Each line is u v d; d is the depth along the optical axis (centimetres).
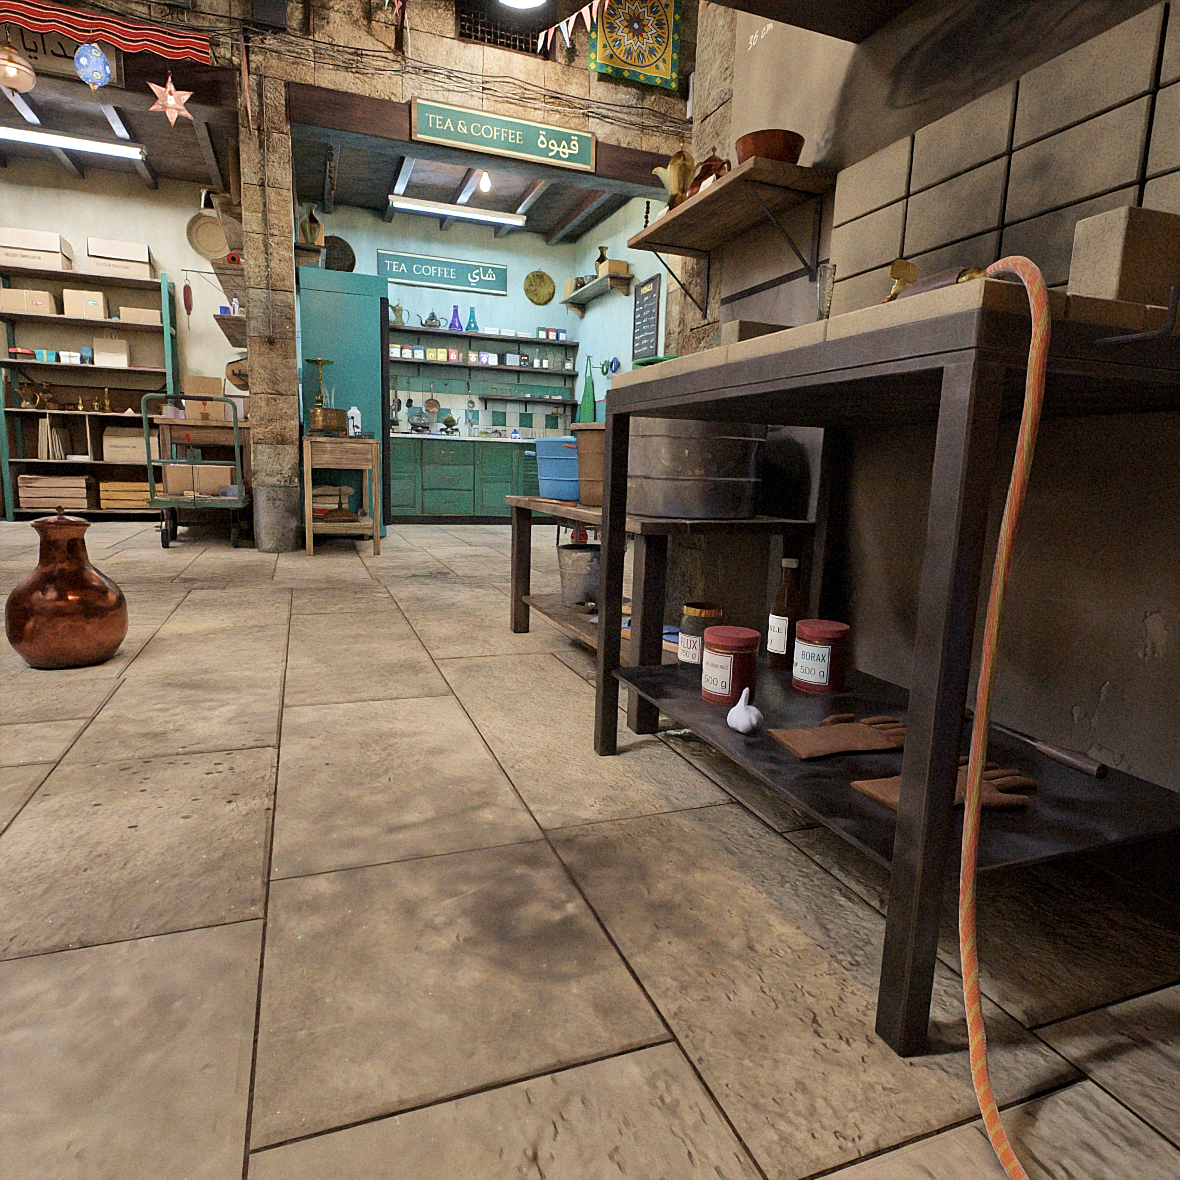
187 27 446.3
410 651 245.7
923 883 77.7
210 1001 85.6
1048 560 127.8
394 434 707.2
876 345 80.9
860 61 166.9
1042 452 128.3
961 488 71.1
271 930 98.9
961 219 132.1
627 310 680.1
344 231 720.6
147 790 138.5
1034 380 67.6
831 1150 69.4
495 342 787.6
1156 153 101.9
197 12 445.7
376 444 479.1
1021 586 132.7
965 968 75.1
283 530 484.4
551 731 176.2
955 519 71.7
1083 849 89.1
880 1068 79.2
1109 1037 84.7
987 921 106.2
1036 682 130.5
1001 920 106.6
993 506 137.7
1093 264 85.0
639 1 529.6
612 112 545.6
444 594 353.2
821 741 116.9
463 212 682.3
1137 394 88.6
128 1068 76.0
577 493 247.4
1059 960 98.1
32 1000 84.9
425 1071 76.9
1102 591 119.2
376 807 134.7
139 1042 79.4
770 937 100.9
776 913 106.4
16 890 105.9
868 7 153.8
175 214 670.6
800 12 156.3
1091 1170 68.3
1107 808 99.8
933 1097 75.7
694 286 239.5
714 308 228.4
